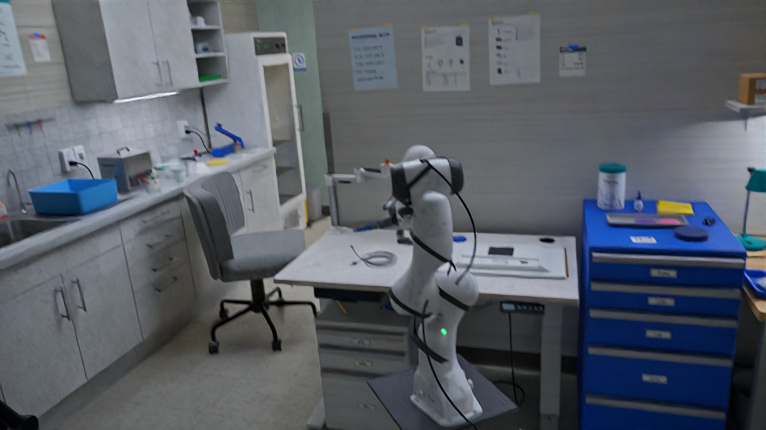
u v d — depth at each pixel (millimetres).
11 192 2972
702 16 2210
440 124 2637
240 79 4371
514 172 2603
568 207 2579
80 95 3319
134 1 3352
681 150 2373
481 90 2538
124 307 2979
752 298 1844
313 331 3412
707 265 1882
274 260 3099
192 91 4405
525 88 2481
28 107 3066
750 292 1885
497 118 2554
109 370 2977
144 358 3226
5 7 2922
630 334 2054
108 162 3237
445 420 1589
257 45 4311
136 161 3306
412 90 2628
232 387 2898
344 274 2310
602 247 1993
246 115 4448
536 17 2383
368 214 2882
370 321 2312
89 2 3116
